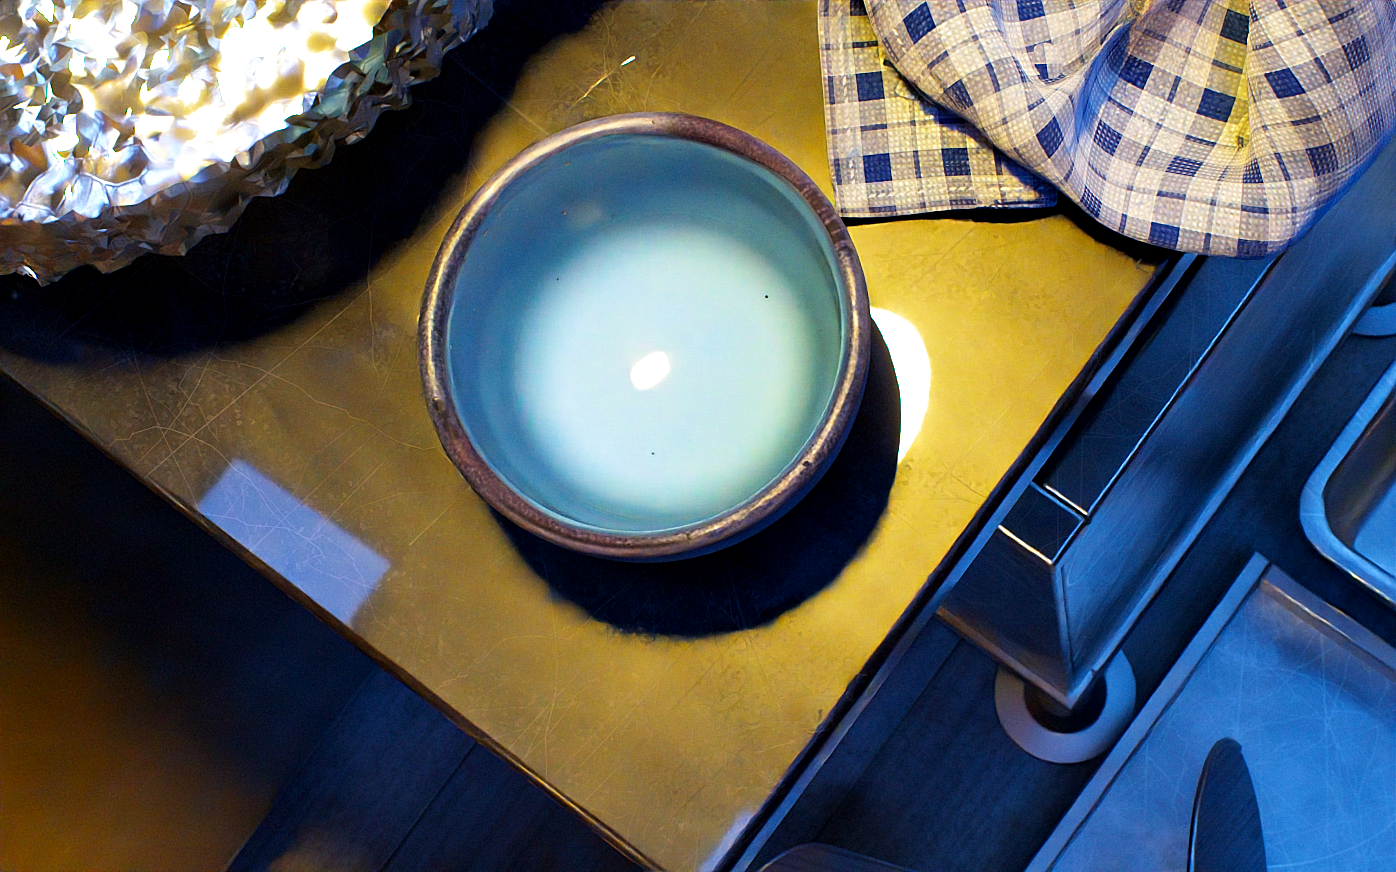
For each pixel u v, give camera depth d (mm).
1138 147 757
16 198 709
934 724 1610
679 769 748
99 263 731
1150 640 1602
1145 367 985
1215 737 1546
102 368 794
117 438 789
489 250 738
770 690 748
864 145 763
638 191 755
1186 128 760
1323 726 1539
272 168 714
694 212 759
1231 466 1466
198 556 1236
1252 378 1263
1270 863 1529
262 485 780
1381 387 1462
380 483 776
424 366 717
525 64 794
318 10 707
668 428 759
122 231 716
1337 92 734
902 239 768
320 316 788
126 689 1260
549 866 1625
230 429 785
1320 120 732
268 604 1350
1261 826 1512
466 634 763
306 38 707
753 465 748
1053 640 1277
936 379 759
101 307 798
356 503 775
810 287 748
